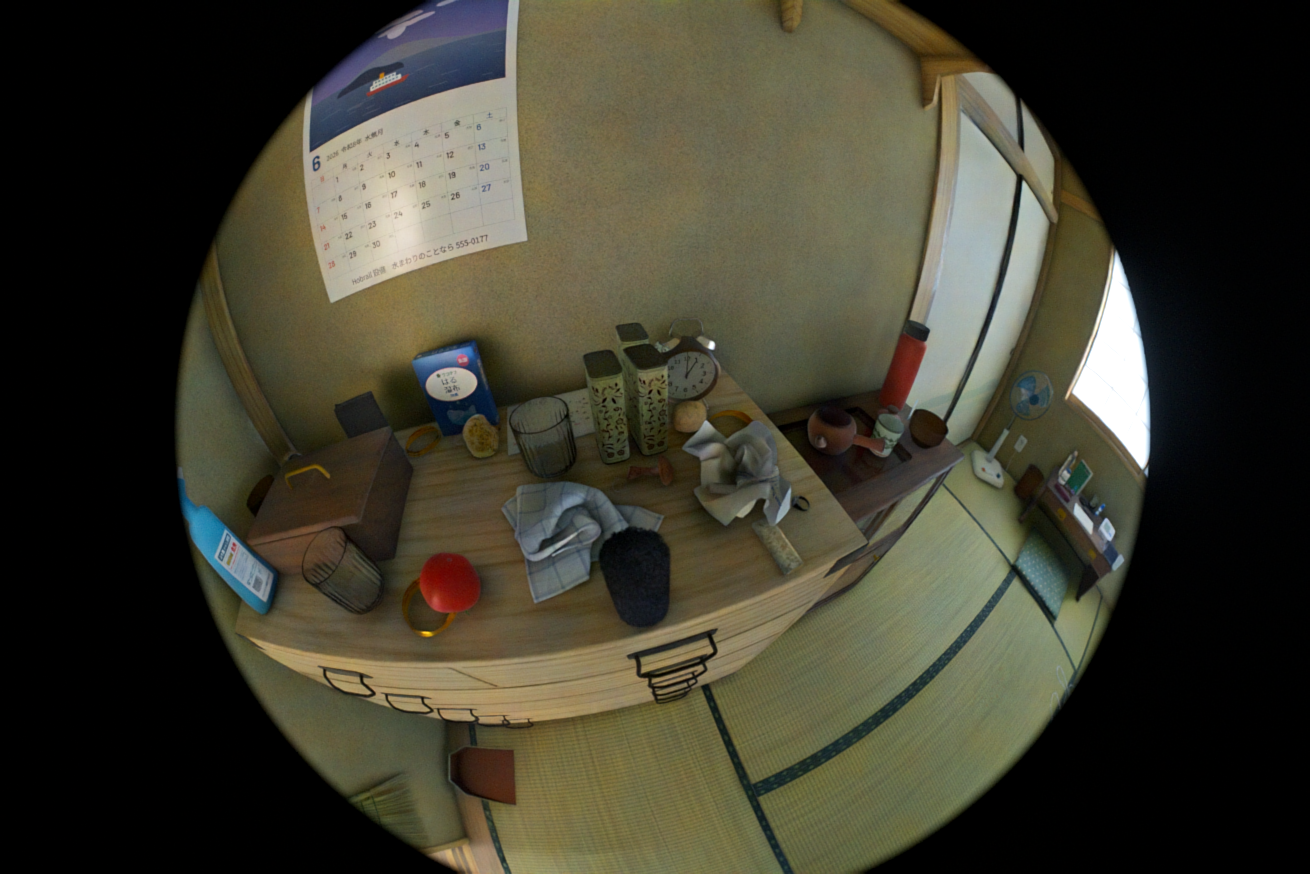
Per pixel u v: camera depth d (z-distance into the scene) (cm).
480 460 43.2
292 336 30.4
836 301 62.9
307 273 26.7
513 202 35.6
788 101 33.6
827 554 31.2
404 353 42.5
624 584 19.8
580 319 50.5
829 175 44.0
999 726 40.0
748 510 33.7
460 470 41.4
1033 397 108.9
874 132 38.3
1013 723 36.5
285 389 34.0
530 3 14.6
